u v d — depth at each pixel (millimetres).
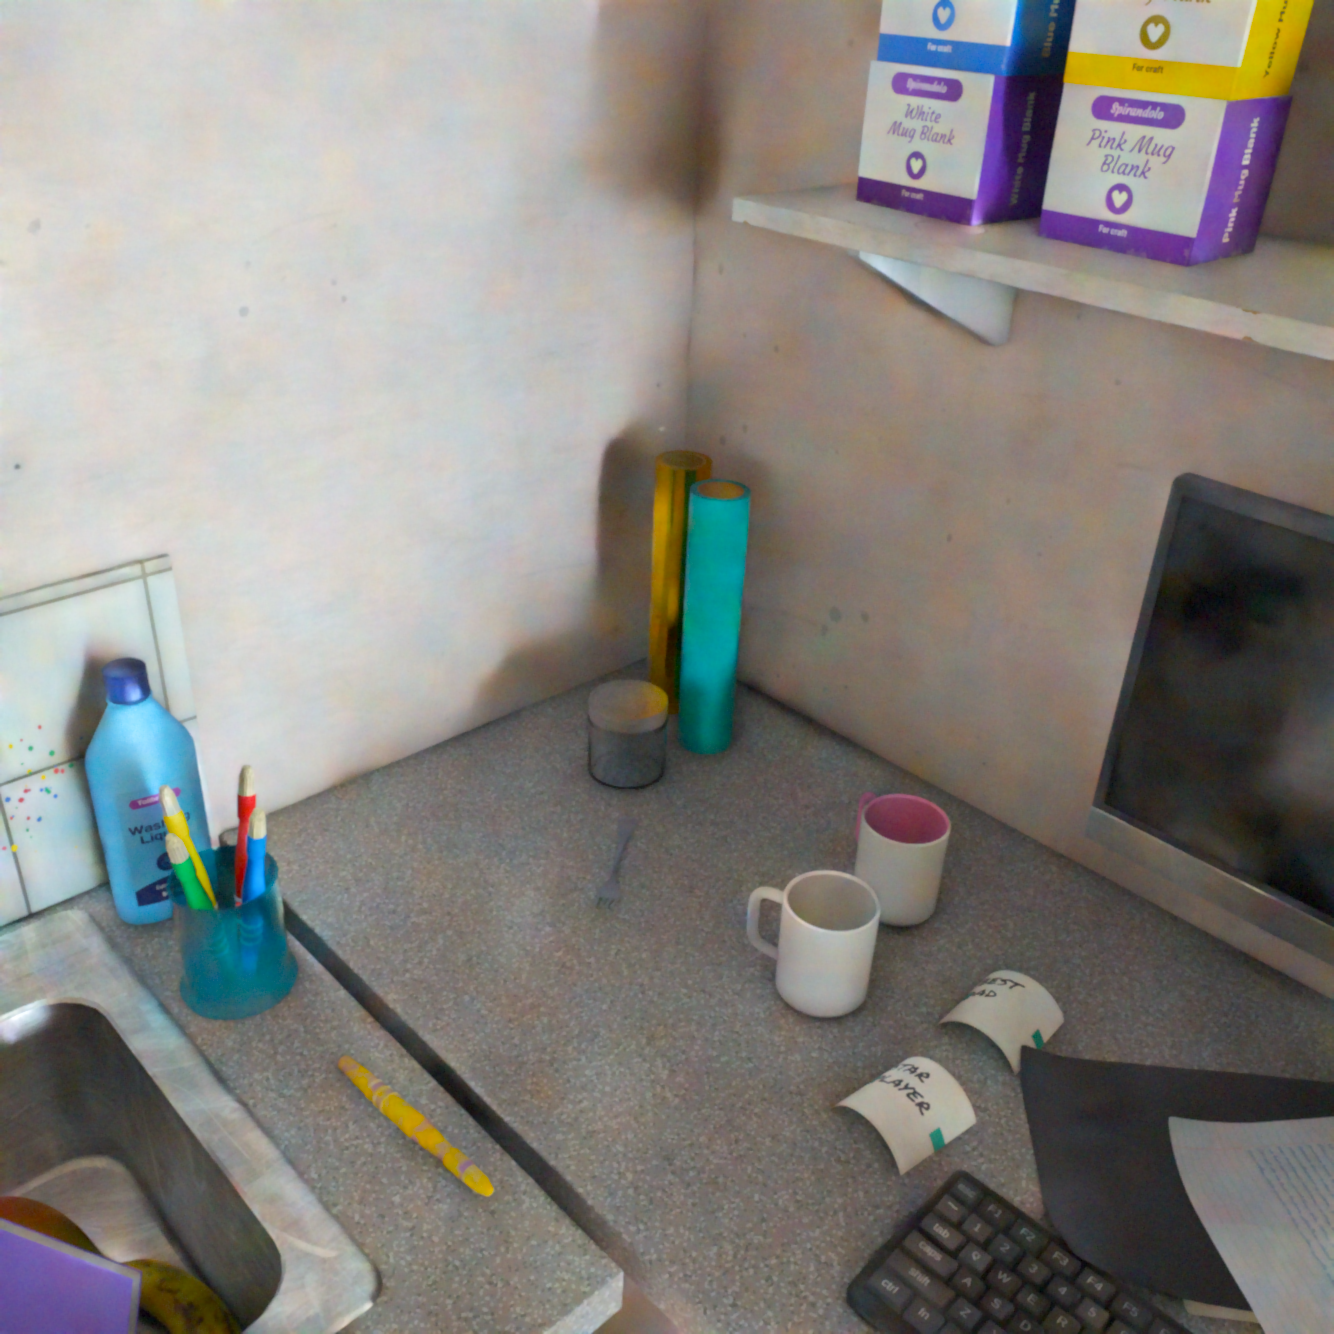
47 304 956
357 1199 894
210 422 1082
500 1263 856
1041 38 885
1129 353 1070
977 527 1237
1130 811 1020
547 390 1326
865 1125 972
